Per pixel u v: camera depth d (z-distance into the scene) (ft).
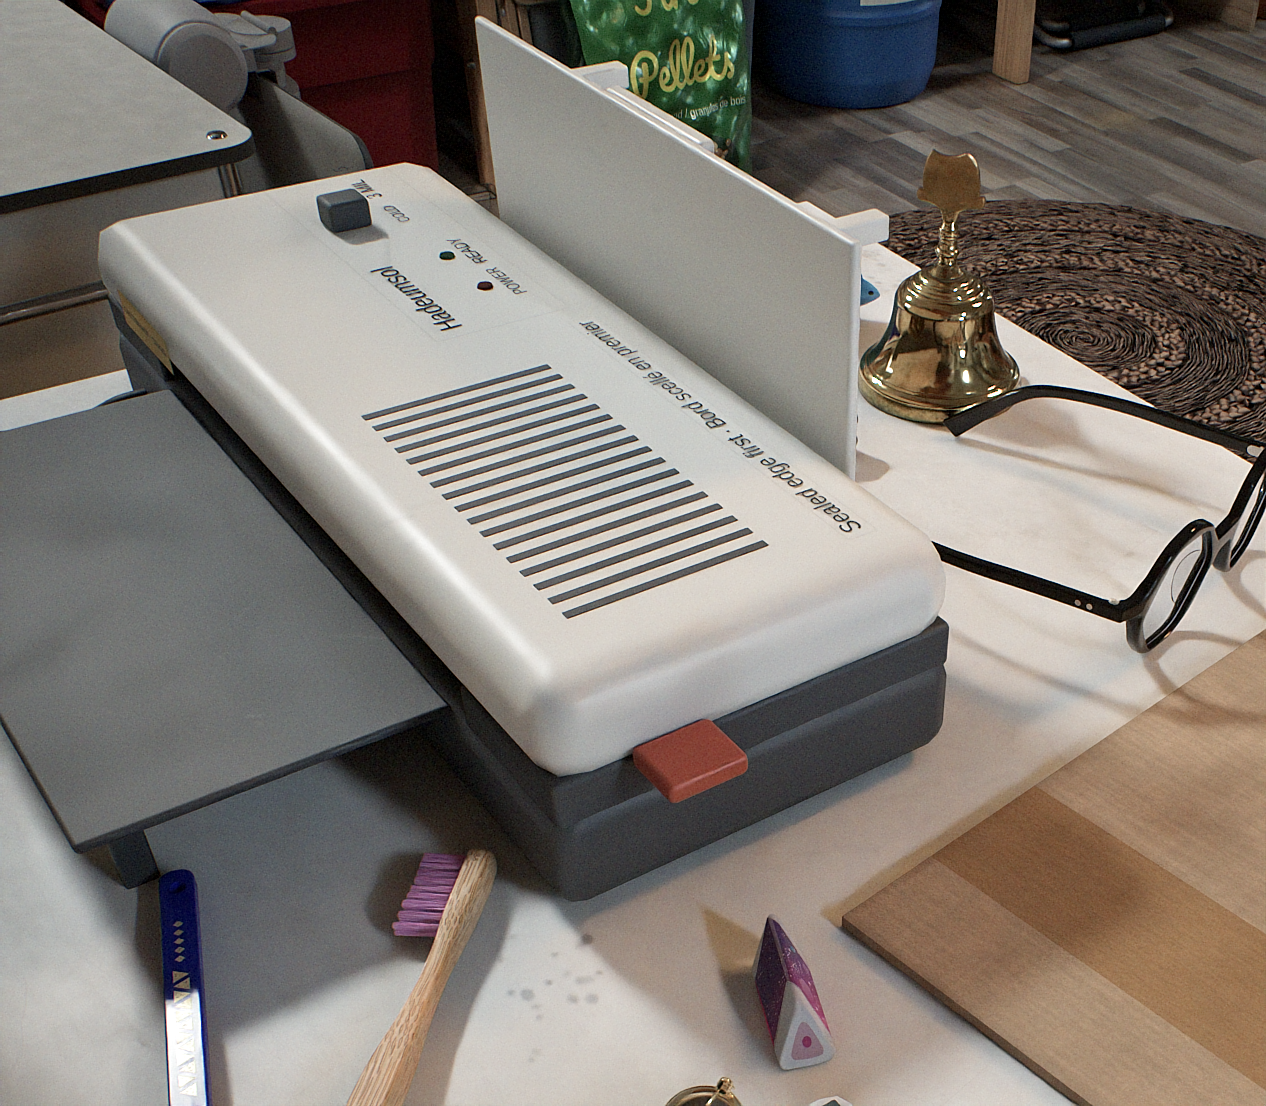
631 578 1.471
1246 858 1.608
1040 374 2.371
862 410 2.267
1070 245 9.852
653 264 1.831
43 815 1.592
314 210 2.027
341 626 1.627
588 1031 1.425
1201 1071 1.406
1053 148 11.074
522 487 1.574
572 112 1.840
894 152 10.879
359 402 1.681
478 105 9.713
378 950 1.483
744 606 1.456
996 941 1.508
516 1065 1.394
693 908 1.542
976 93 11.803
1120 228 10.044
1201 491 2.150
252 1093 1.359
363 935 1.496
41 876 1.531
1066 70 12.272
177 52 3.419
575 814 1.436
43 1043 1.387
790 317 1.647
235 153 3.075
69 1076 1.363
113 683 1.544
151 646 1.589
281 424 1.666
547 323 1.832
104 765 1.458
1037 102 11.726
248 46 3.545
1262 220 10.329
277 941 1.485
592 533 1.521
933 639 1.609
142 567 1.685
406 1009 1.390
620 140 1.779
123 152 3.017
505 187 2.058
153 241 1.939
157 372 1.994
